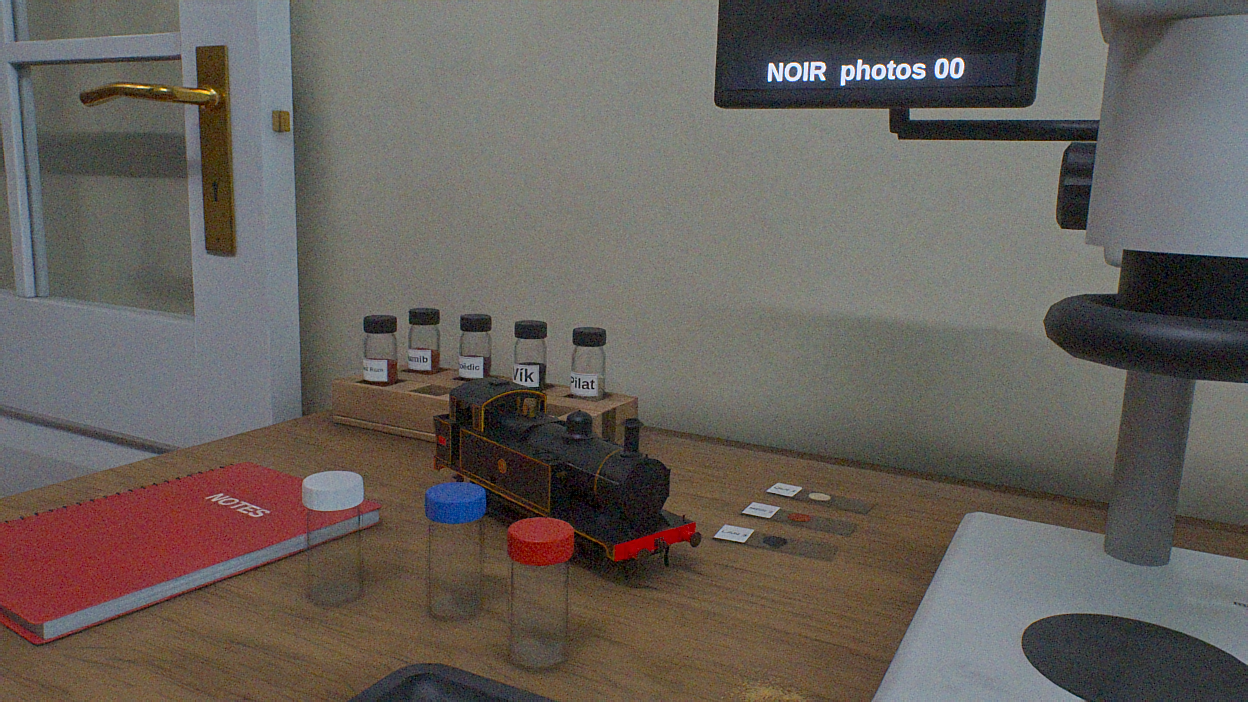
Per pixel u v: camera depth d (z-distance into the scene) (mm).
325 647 450
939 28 500
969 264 728
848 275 773
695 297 840
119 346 1050
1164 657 399
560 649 456
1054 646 405
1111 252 471
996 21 486
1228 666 393
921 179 735
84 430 1117
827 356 791
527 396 630
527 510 588
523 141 900
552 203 895
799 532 619
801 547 594
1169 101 329
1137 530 499
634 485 521
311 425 837
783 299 802
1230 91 317
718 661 449
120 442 1094
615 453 539
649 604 507
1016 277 713
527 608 498
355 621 477
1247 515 665
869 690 428
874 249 760
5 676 416
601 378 801
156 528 559
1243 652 409
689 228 833
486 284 945
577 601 508
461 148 935
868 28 517
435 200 959
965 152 717
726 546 591
